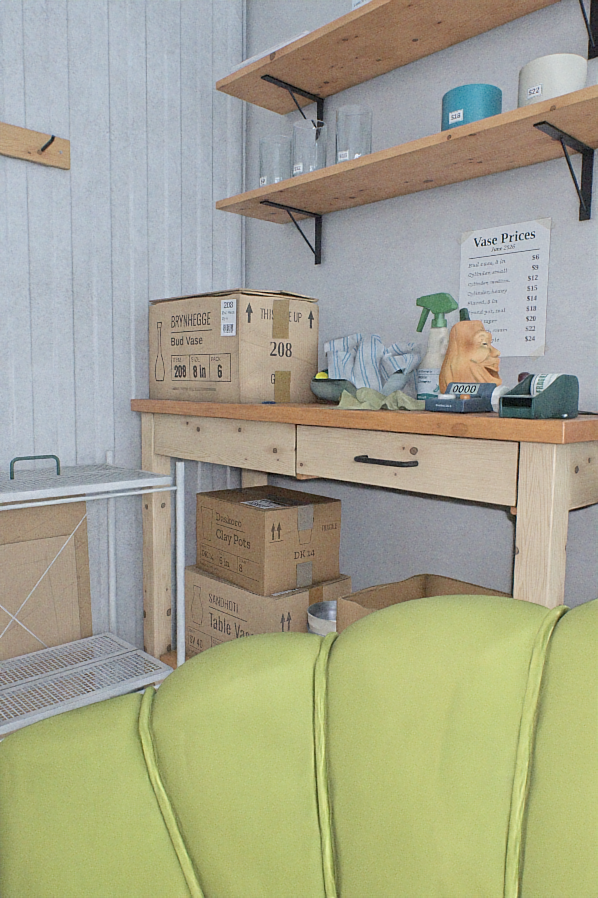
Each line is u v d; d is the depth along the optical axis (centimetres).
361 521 179.1
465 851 42.7
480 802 43.0
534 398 95.0
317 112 179.6
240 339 145.7
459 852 42.9
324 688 51.4
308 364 161.0
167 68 183.5
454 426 104.1
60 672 149.1
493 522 150.5
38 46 160.0
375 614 53.2
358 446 122.0
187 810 50.3
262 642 54.9
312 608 153.0
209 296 153.1
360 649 50.5
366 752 47.3
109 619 173.8
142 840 50.2
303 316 158.5
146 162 181.5
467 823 43.0
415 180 149.5
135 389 184.8
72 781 51.3
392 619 51.0
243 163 204.4
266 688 51.6
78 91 167.6
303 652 53.5
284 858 48.1
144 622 180.4
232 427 148.4
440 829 43.5
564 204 134.6
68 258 168.7
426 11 135.8
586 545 135.6
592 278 131.5
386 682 48.1
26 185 160.2
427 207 158.1
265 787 49.1
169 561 178.6
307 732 50.6
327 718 51.4
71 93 166.4
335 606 155.9
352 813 47.0
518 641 45.7
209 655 55.3
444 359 139.4
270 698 51.3
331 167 146.1
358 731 48.1
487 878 42.0
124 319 181.4
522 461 98.4
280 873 48.0
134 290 182.1
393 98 163.3
